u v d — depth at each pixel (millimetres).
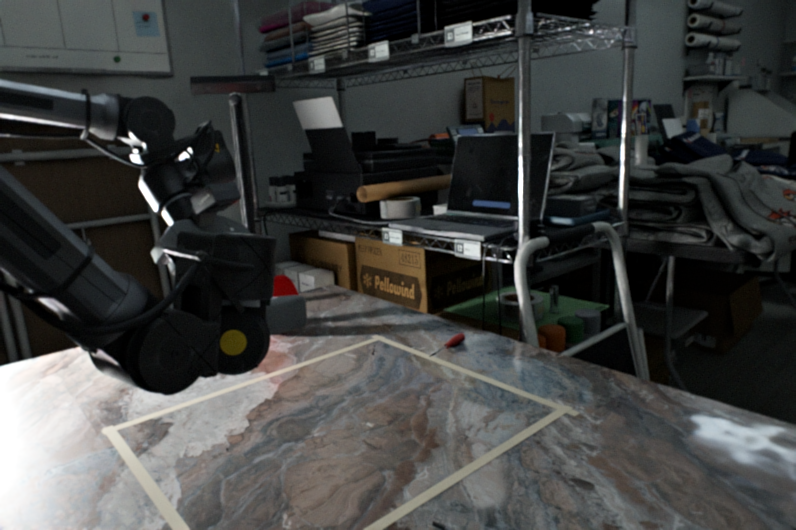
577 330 1404
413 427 741
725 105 5215
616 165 2368
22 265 322
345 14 1550
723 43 4676
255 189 2036
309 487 626
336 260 1922
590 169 2096
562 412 758
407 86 2657
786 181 2276
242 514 587
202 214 699
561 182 2003
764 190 1789
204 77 1162
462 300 1762
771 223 1615
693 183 1693
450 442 701
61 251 335
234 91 1181
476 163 1561
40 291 343
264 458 687
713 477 607
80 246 346
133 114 675
